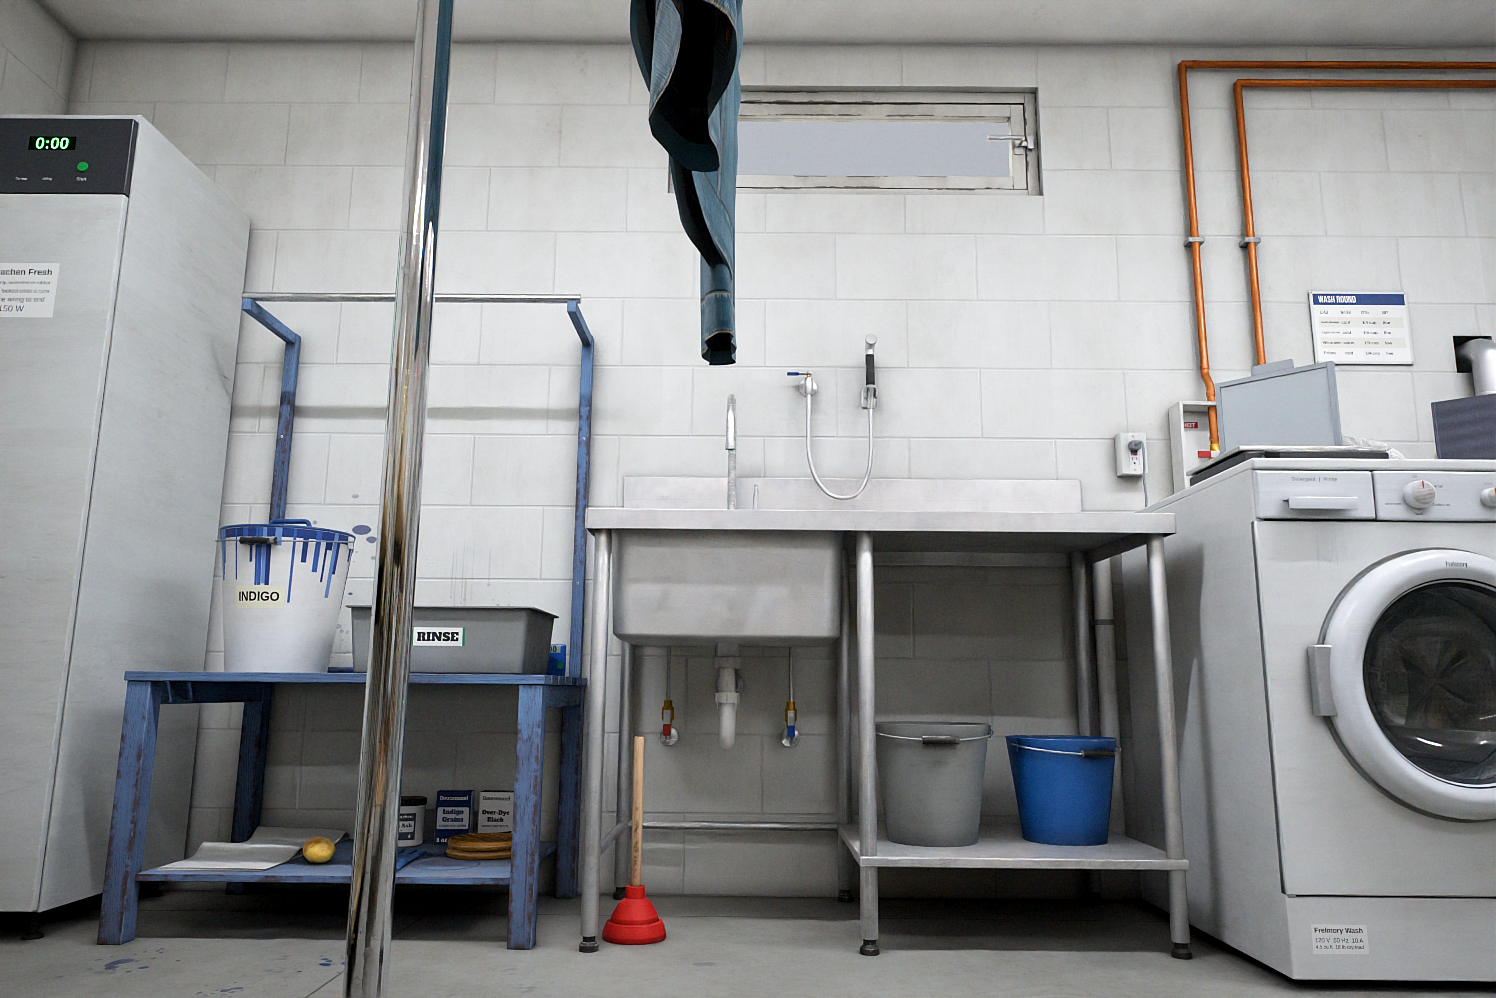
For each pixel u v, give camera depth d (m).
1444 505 2.016
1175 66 3.113
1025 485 2.866
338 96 3.110
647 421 2.919
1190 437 2.895
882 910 2.522
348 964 0.586
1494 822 1.912
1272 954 1.940
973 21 3.025
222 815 2.727
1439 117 3.078
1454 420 2.637
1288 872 1.897
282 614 2.378
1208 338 2.954
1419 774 1.884
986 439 2.903
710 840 2.708
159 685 2.247
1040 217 3.026
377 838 0.597
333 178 3.061
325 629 2.456
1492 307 2.967
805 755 2.747
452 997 1.781
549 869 2.697
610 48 3.135
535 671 2.444
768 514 2.235
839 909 2.529
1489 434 2.584
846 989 1.851
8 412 2.309
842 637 2.737
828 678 2.784
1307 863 1.900
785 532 2.278
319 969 1.949
